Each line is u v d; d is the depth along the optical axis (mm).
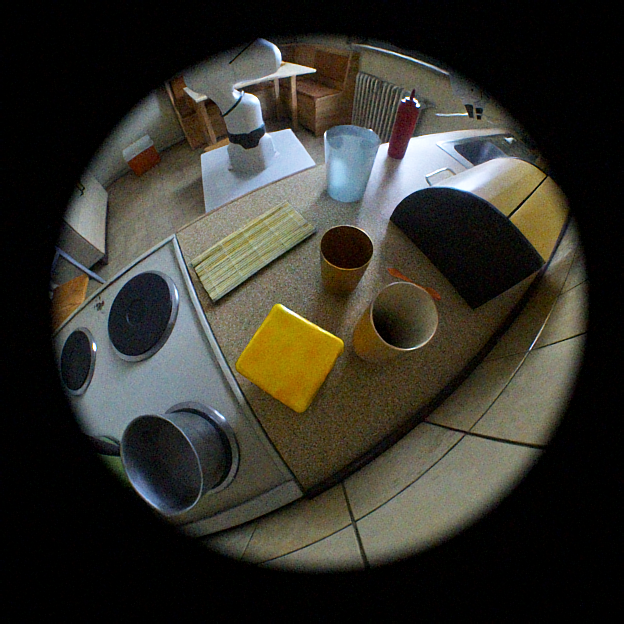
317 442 297
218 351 341
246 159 586
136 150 1589
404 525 116
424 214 357
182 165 1848
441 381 329
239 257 402
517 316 347
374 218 450
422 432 255
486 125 954
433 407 295
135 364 331
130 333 340
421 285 393
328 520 175
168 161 1905
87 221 1160
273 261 407
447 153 576
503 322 363
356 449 293
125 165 1826
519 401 157
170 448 268
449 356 345
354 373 336
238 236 418
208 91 361
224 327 360
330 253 353
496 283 296
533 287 375
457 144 610
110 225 1576
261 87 1720
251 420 303
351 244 335
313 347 252
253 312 371
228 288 375
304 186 485
